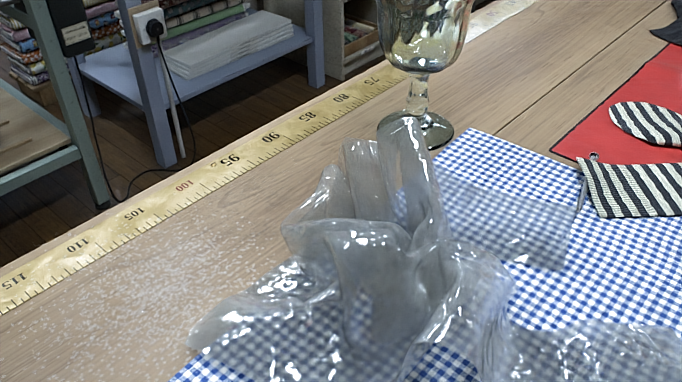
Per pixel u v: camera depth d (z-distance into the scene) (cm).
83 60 219.8
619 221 47.2
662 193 49.3
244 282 42.9
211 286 42.7
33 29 153.1
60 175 202.9
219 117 230.5
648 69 66.6
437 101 62.5
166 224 48.0
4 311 41.2
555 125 58.4
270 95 243.2
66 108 165.0
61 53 157.6
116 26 249.8
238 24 231.1
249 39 220.8
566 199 49.4
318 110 61.4
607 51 70.8
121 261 44.8
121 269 44.2
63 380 36.8
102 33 246.6
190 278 43.3
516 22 78.0
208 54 210.9
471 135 57.2
